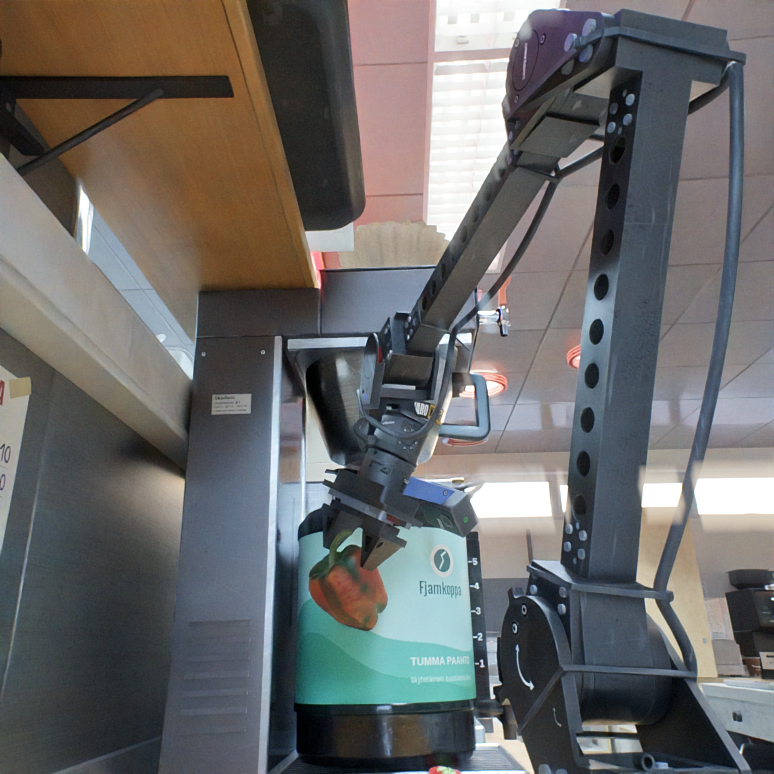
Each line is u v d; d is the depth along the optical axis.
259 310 1.142
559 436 5.590
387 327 0.831
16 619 0.750
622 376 0.448
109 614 0.969
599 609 0.439
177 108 0.797
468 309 1.132
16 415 0.747
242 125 0.821
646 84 0.442
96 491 0.934
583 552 0.453
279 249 1.066
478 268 0.699
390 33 1.943
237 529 1.030
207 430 1.080
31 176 0.809
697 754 0.429
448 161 2.499
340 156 0.916
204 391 1.100
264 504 1.041
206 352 1.121
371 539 0.805
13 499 0.747
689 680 0.441
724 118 2.299
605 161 0.468
